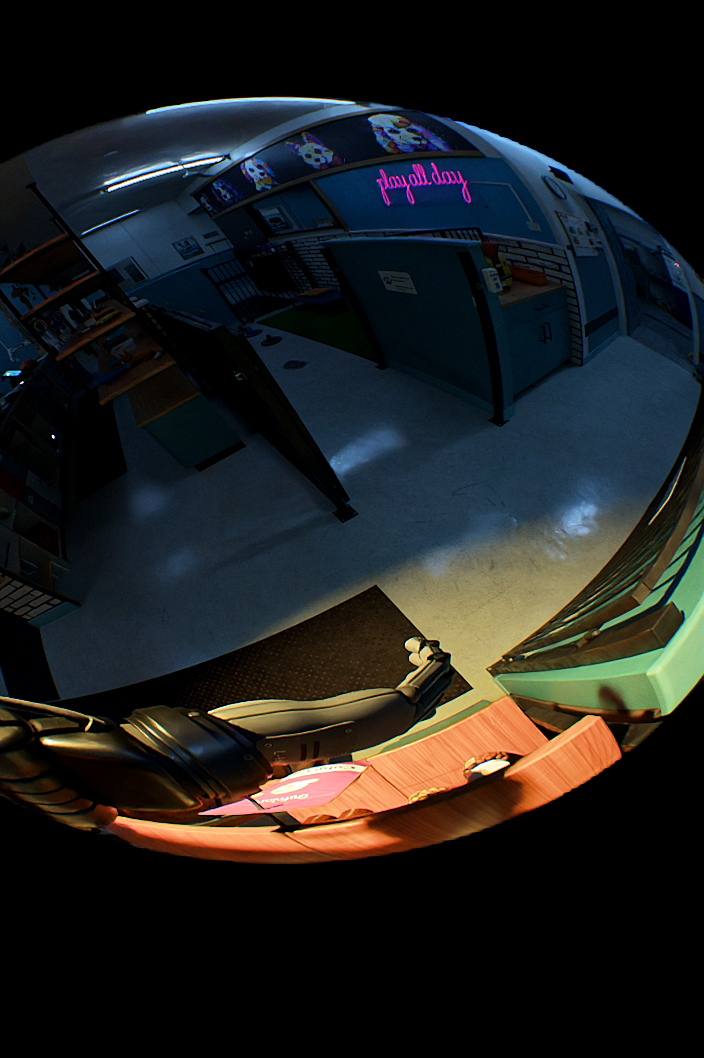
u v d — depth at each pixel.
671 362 1.370
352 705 0.111
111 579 2.024
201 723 0.089
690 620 0.080
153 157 1.249
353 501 1.827
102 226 4.147
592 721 0.065
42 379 4.244
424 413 2.075
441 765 0.270
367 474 1.915
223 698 1.268
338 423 2.279
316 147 1.192
